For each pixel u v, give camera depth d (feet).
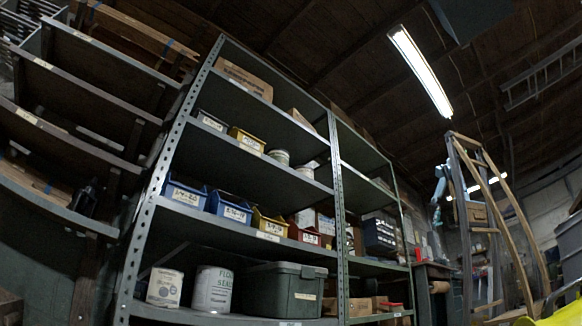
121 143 3.180
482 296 7.433
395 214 9.208
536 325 0.912
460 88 7.020
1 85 1.856
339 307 3.082
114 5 3.574
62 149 2.074
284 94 5.082
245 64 4.449
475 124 8.662
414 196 12.420
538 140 8.701
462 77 6.842
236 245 3.458
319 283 3.193
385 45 6.392
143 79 3.049
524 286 2.452
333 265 4.525
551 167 9.328
